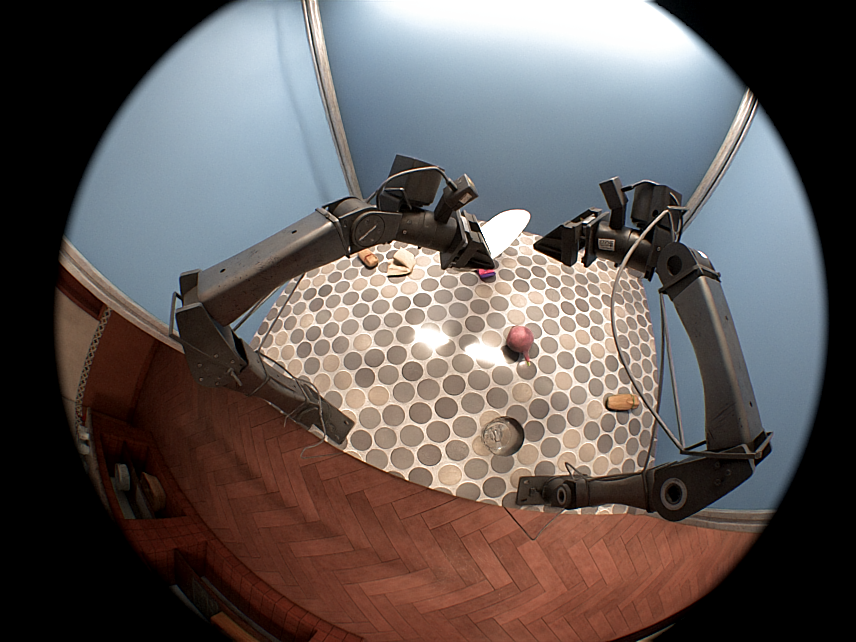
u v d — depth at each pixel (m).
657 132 0.272
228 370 0.175
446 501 0.949
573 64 0.237
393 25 0.229
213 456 0.929
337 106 0.501
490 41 0.251
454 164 0.658
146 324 0.206
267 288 0.182
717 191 0.242
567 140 0.446
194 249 0.318
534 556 0.719
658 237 0.180
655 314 0.580
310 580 0.576
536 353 0.563
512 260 0.732
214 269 0.148
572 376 0.526
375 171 0.762
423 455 0.446
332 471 1.016
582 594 0.468
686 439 0.291
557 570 0.633
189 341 0.122
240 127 0.278
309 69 0.323
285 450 1.052
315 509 0.877
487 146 0.562
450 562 0.741
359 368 0.552
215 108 0.177
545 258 0.739
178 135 0.135
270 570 0.544
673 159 0.302
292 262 0.190
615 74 0.204
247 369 0.208
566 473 0.402
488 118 0.475
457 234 0.312
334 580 0.612
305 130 0.481
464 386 0.527
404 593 0.607
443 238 0.317
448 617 0.494
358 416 0.490
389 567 0.713
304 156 0.541
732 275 0.236
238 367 0.189
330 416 0.474
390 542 0.808
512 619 0.444
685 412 0.332
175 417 1.012
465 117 0.492
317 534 0.787
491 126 0.496
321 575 0.618
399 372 0.547
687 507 0.067
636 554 0.540
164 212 0.199
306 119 0.456
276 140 0.408
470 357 0.564
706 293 0.112
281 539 0.717
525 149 0.528
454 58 0.321
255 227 0.491
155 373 1.199
